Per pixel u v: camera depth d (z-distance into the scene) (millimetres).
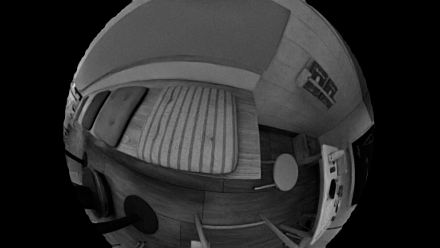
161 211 494
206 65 406
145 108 370
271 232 478
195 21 187
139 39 191
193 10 138
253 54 302
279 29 167
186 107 350
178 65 401
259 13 130
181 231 441
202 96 384
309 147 917
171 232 414
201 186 654
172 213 509
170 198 566
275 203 635
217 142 314
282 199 654
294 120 747
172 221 473
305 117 672
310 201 624
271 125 884
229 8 133
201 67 417
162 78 470
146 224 370
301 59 277
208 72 444
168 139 284
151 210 463
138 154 255
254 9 118
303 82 335
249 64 347
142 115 352
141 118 345
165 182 615
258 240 439
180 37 246
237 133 364
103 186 312
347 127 382
